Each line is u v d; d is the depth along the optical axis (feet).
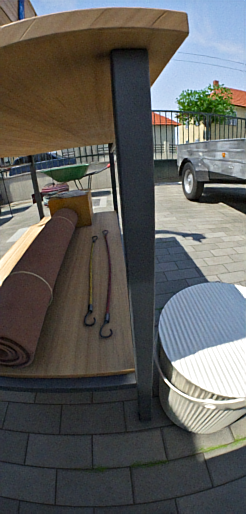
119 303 1.650
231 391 0.804
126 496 0.918
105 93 0.674
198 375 0.921
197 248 4.534
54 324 1.457
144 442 1.332
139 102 0.406
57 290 1.851
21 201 12.497
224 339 1.110
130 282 0.667
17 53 0.273
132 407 1.648
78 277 2.034
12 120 0.810
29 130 1.166
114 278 1.982
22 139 1.465
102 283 1.918
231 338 1.110
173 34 0.272
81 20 0.236
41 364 1.131
